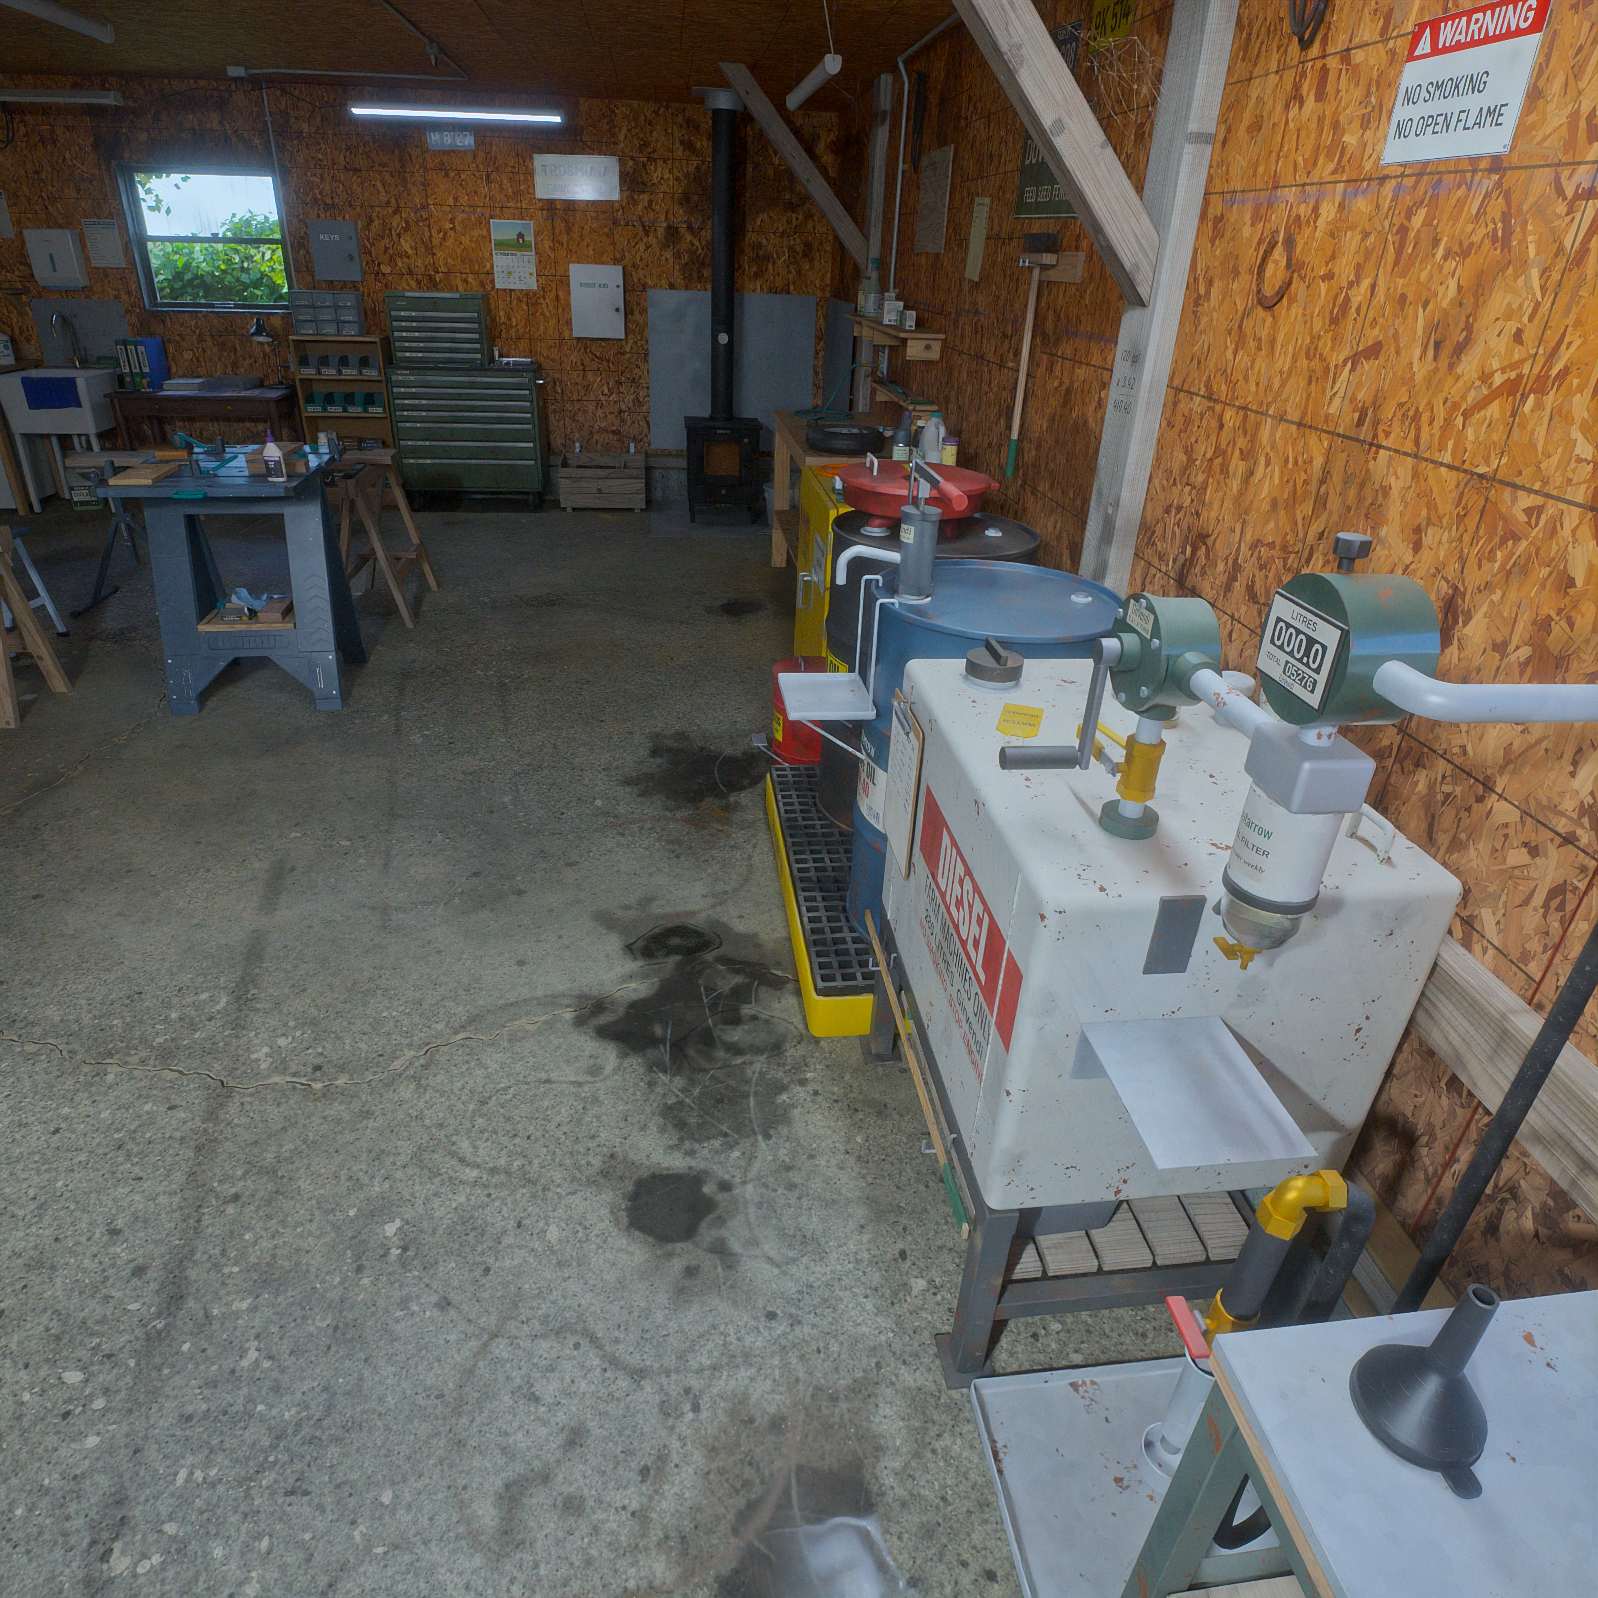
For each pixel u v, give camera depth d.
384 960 2.669
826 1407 1.681
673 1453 1.603
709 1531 1.505
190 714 3.946
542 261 6.867
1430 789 1.593
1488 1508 0.752
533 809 3.412
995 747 1.640
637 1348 1.757
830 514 3.497
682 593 5.599
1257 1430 0.813
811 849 2.982
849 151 6.335
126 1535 1.452
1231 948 1.119
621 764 3.735
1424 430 1.583
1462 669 1.521
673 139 6.614
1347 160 1.737
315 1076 2.290
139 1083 2.242
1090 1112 1.446
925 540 2.178
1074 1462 1.611
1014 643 2.056
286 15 4.295
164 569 3.814
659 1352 1.753
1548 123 1.329
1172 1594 1.033
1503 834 1.450
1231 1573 1.069
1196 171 2.183
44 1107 2.165
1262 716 1.087
